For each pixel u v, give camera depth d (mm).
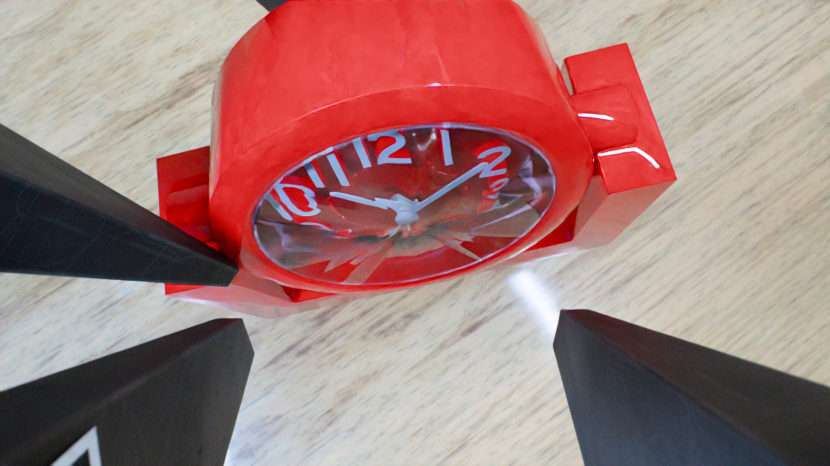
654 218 284
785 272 281
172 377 71
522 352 269
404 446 259
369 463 257
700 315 275
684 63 301
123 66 289
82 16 294
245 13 298
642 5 307
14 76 286
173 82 289
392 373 265
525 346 269
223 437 89
